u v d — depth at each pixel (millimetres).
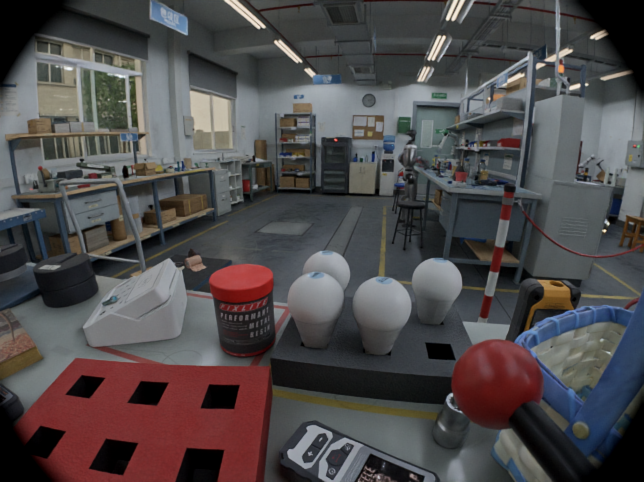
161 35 3574
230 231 3800
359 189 6638
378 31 4254
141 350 350
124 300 368
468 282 2373
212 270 2091
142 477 163
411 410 273
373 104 6410
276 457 225
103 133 2672
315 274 298
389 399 286
